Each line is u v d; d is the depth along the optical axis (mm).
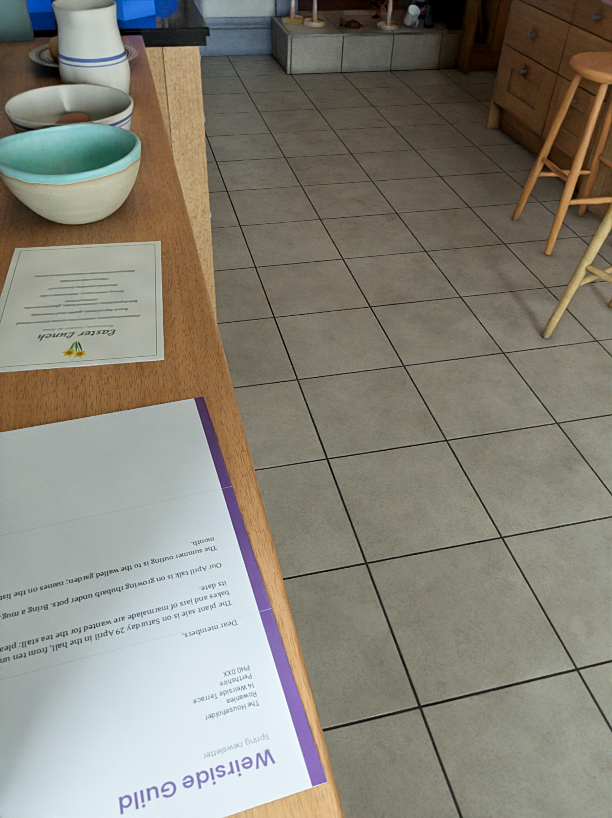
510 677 1324
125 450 487
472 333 2204
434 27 4418
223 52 4550
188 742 337
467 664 1341
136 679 360
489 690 1305
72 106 905
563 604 1452
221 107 3774
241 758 332
